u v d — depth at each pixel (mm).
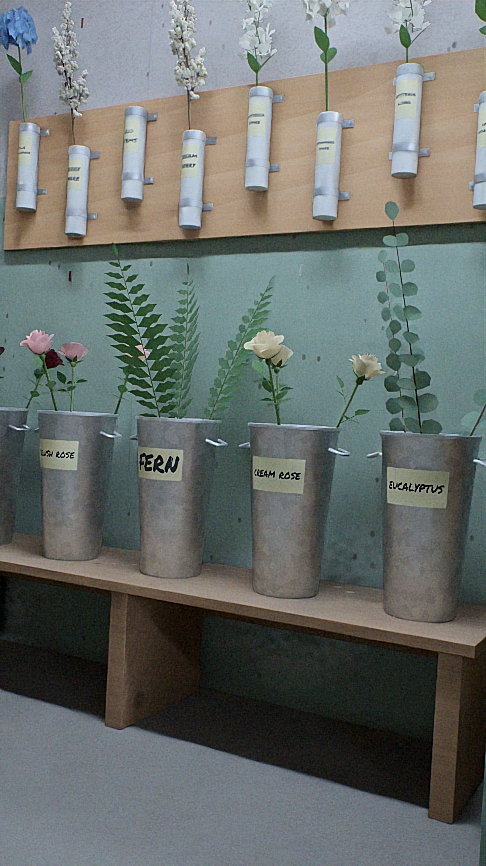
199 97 1852
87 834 1201
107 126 1973
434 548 1381
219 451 1848
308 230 1725
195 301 1797
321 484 1515
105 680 1875
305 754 1526
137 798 1320
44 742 1516
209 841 1200
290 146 1745
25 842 1170
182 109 1873
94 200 1991
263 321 1717
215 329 1853
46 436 1756
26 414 1939
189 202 1807
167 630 1711
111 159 1967
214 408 1727
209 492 1678
